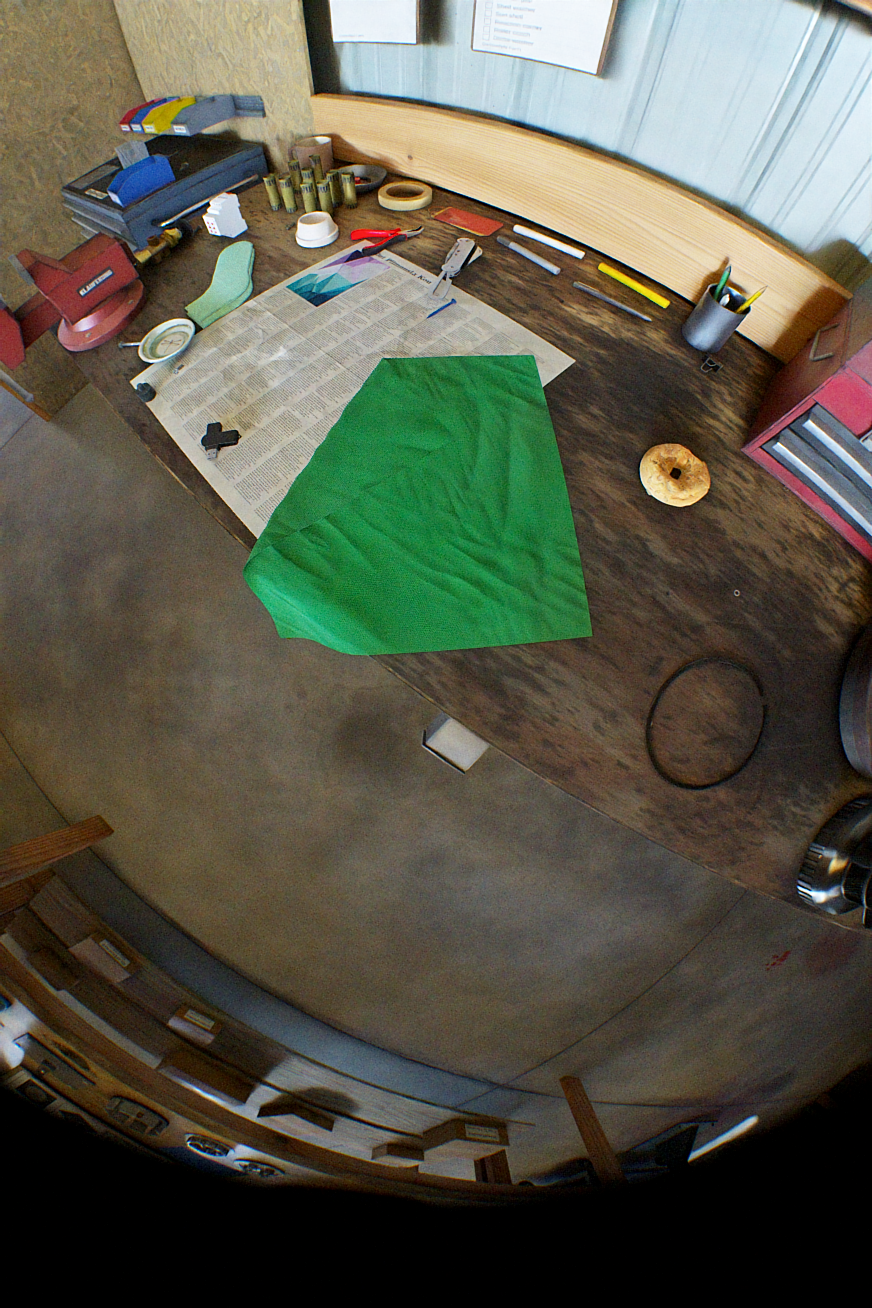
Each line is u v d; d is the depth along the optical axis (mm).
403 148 705
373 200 741
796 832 335
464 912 957
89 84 665
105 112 808
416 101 687
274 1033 650
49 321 512
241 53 587
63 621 1260
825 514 492
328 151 731
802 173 397
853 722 353
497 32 376
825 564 474
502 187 676
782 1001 596
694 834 349
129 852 952
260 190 774
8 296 1055
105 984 502
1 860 507
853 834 283
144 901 873
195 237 702
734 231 481
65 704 1143
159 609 1306
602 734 400
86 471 1493
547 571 465
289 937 882
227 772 1116
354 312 604
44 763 1040
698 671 425
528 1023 723
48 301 487
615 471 515
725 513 498
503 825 1087
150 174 723
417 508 489
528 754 393
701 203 487
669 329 618
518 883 1002
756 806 357
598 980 808
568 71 474
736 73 320
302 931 898
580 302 629
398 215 716
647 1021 677
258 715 1197
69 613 1273
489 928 930
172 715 1173
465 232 695
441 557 469
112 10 452
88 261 487
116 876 900
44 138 716
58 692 1157
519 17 335
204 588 1342
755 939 812
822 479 441
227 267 643
